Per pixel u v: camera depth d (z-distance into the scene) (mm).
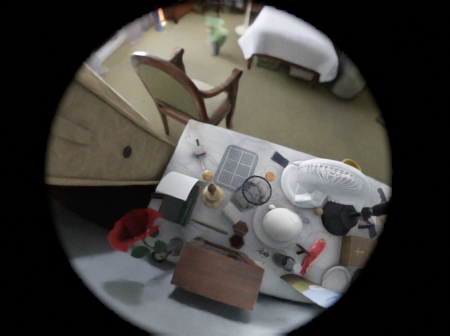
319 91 1835
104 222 567
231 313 292
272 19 1504
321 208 524
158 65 660
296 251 475
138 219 232
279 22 1483
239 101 1720
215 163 575
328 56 1382
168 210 418
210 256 295
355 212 449
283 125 1621
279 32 1389
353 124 1673
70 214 522
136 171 408
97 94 219
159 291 290
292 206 526
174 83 759
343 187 320
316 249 468
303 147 1535
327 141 1571
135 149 377
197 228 495
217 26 1721
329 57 1384
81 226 463
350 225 438
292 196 507
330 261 462
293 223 354
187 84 708
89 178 260
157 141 481
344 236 484
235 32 2270
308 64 1558
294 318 320
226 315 278
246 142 609
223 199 523
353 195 321
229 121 1444
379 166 1489
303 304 444
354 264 418
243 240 474
